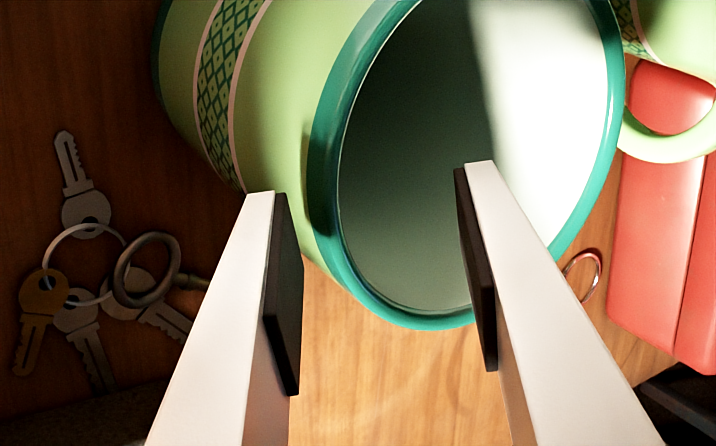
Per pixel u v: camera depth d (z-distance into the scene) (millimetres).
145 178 246
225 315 111
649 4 241
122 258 245
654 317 398
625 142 296
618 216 400
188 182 255
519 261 111
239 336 107
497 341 117
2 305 234
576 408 87
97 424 249
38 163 225
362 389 342
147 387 270
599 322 436
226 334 108
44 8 210
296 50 158
